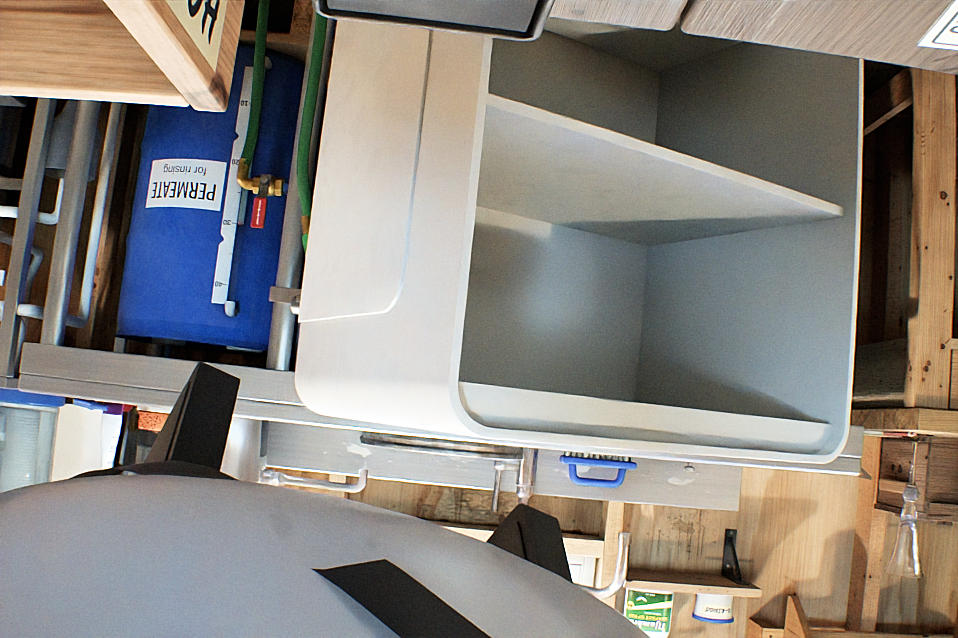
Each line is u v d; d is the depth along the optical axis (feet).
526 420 2.654
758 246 3.790
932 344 4.751
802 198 3.305
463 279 2.493
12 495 0.174
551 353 4.099
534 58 4.115
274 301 4.756
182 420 0.242
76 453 6.408
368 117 3.190
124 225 7.121
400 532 0.181
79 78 0.924
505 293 3.988
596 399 2.785
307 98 4.702
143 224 5.384
